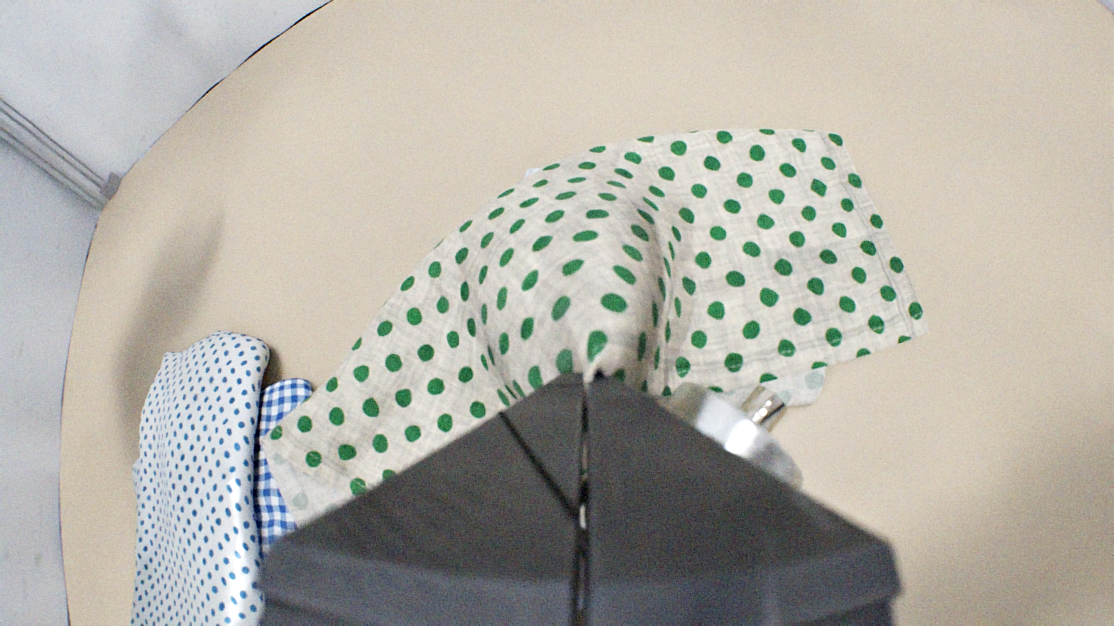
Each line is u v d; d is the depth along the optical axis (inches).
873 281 6.76
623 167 8.27
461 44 12.43
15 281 11.66
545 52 11.23
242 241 11.69
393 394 8.14
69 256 15.94
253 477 7.48
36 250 13.40
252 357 8.65
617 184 7.62
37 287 13.07
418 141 11.00
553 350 5.14
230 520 6.47
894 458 5.62
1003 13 8.09
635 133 9.35
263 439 7.42
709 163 8.28
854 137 7.97
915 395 5.86
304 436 7.50
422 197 10.16
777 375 6.51
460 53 12.22
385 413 8.03
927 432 5.55
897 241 6.92
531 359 5.56
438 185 10.17
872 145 7.78
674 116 9.28
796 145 7.79
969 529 4.58
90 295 15.17
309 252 10.55
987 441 5.02
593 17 11.45
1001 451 4.83
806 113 8.50
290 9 17.54
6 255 11.27
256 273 10.92
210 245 12.25
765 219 7.75
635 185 7.93
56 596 8.34
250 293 10.69
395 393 8.15
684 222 7.99
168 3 13.29
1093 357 4.44
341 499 7.54
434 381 8.19
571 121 9.93
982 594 3.97
